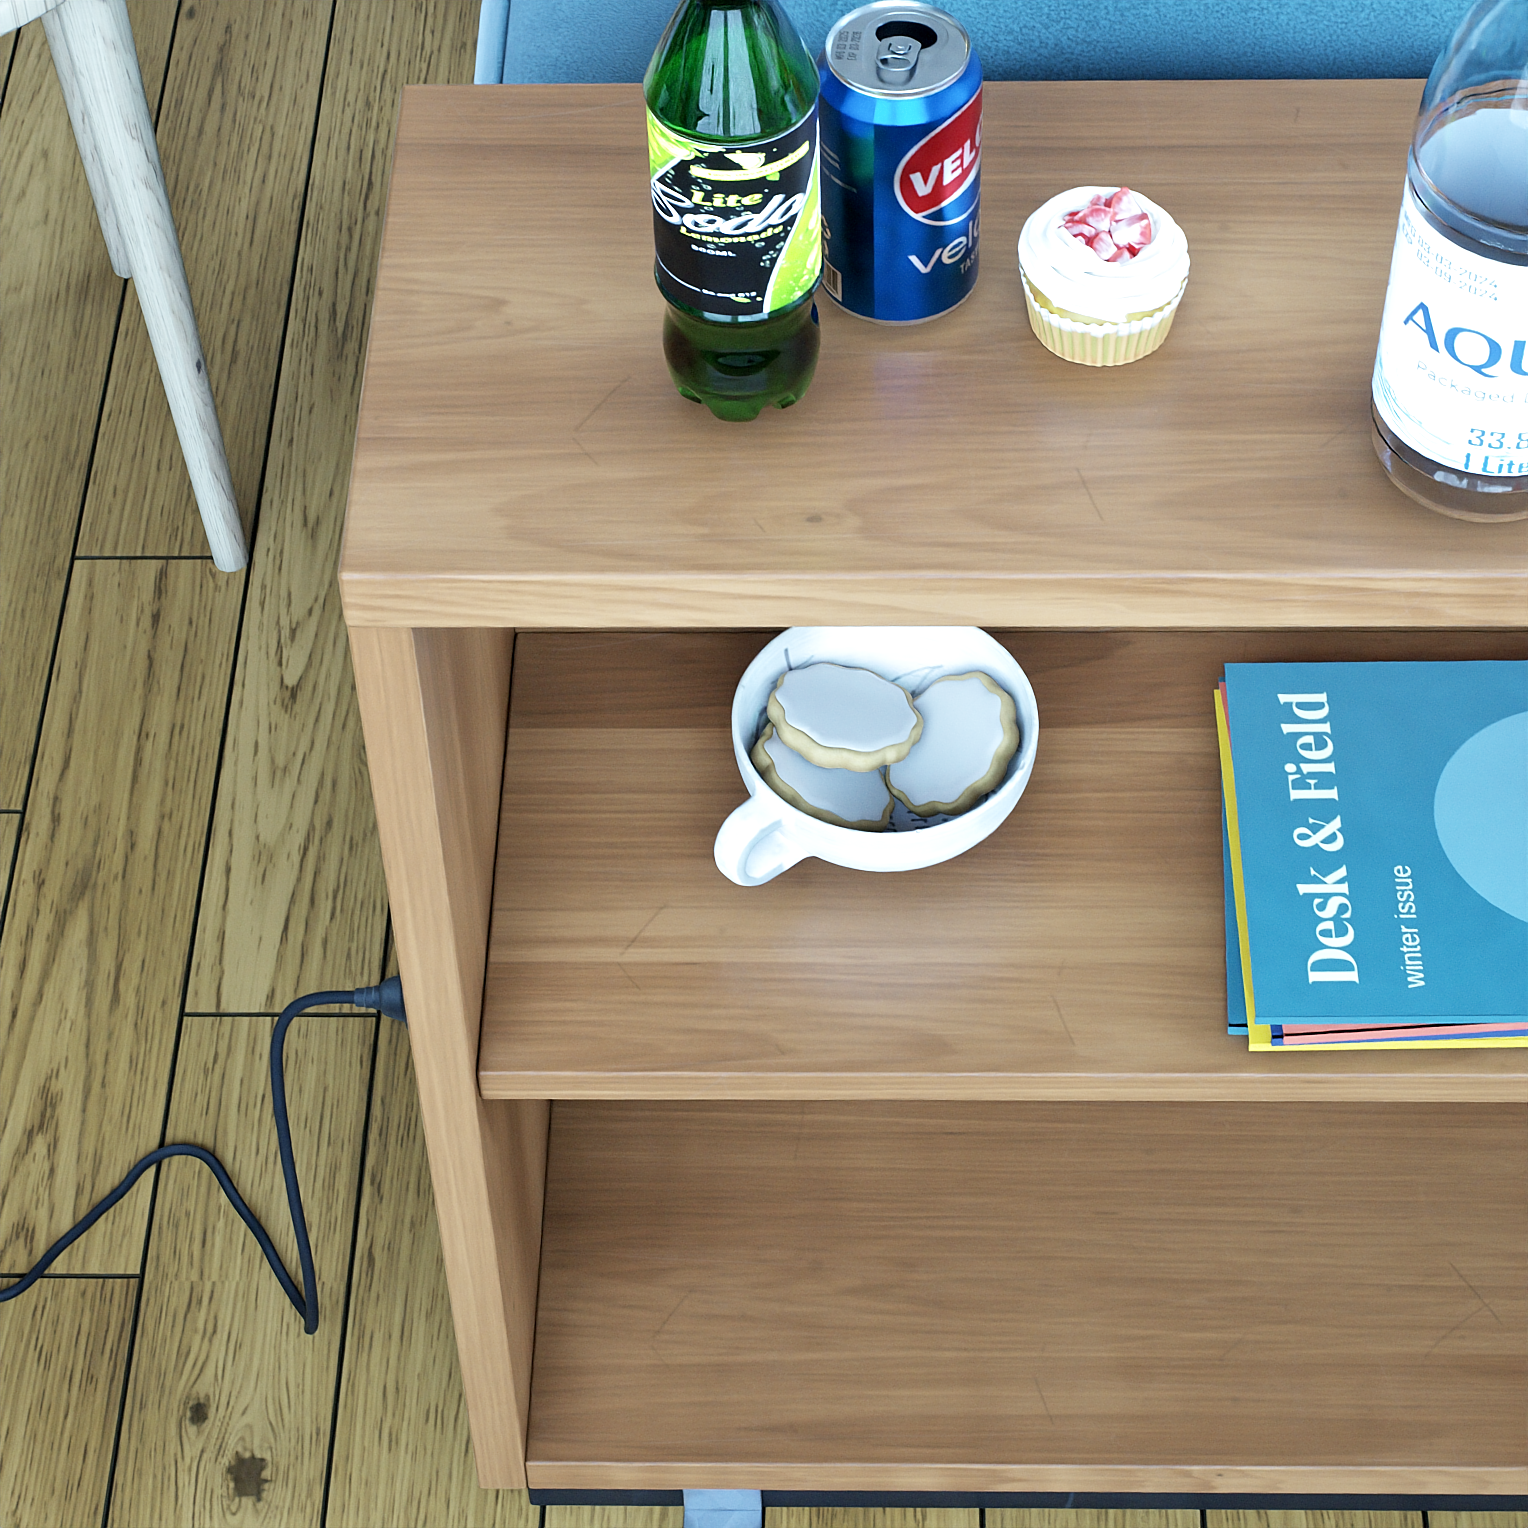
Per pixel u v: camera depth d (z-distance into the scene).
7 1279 2.139
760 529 1.488
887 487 1.501
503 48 1.884
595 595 1.483
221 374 2.608
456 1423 2.072
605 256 1.592
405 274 1.588
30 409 2.591
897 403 1.532
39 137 2.774
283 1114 1.955
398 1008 1.897
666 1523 2.030
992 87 1.657
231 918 2.302
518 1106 1.926
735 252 1.445
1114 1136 2.079
